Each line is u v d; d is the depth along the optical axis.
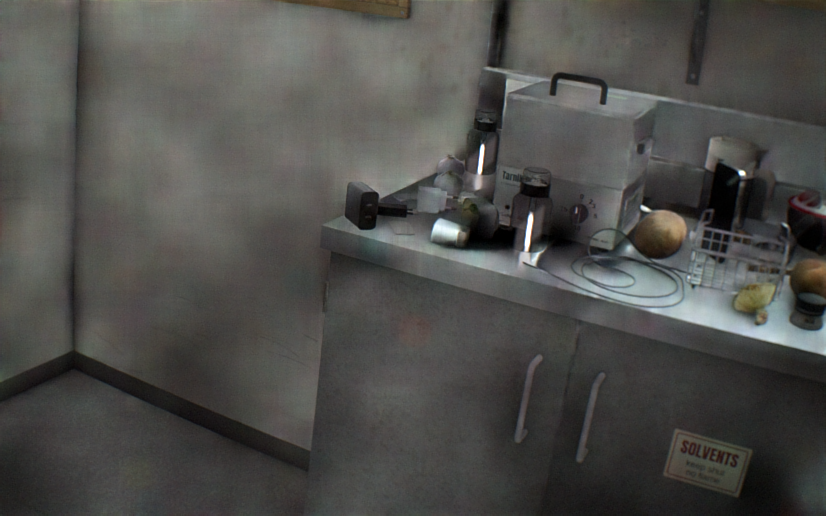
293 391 2.228
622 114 1.299
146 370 2.507
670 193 1.639
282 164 2.148
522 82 1.734
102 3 2.396
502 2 1.772
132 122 2.396
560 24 1.729
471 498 1.355
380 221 1.448
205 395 2.396
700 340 1.105
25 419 2.378
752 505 1.103
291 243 2.167
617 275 1.263
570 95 1.410
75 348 2.662
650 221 1.329
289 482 2.188
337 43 2.019
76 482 2.122
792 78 1.491
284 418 2.257
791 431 1.064
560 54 1.738
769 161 1.494
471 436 1.341
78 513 2.003
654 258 1.312
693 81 1.591
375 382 1.426
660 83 1.634
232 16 2.167
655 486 1.182
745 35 1.530
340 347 1.454
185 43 2.258
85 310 2.610
